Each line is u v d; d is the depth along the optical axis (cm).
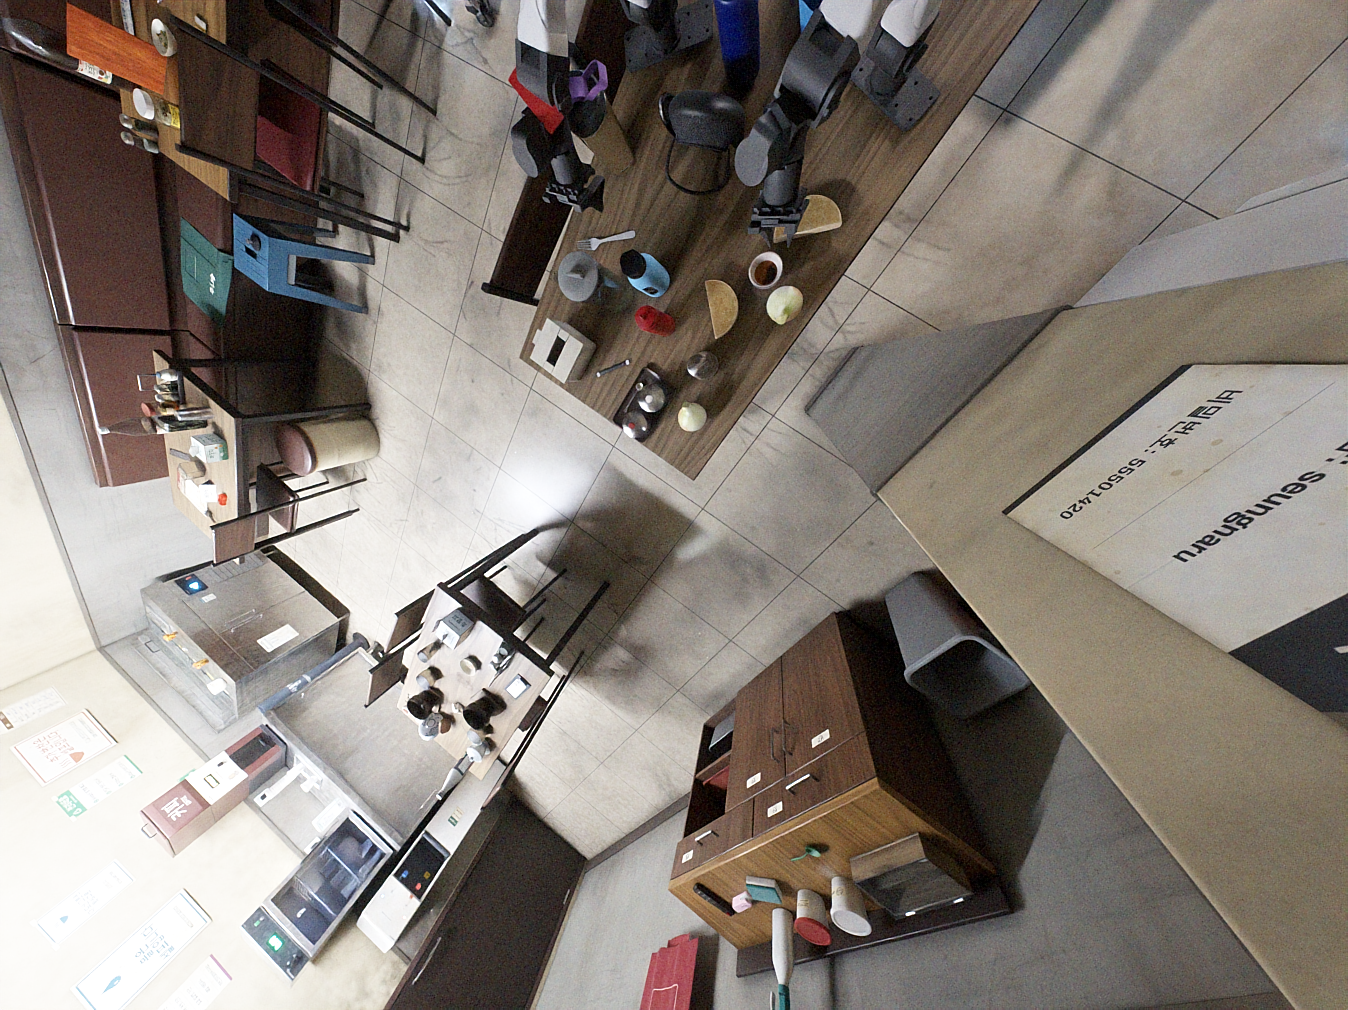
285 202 148.9
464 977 246.8
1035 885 86.3
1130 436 24.4
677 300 89.4
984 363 47.2
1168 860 72.2
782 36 68.1
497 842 307.9
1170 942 66.5
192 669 288.5
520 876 298.6
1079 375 32.0
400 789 268.5
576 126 66.1
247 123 122.7
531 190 82.2
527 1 49.3
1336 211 60.6
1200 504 18.8
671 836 237.6
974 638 111.5
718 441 96.7
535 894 294.7
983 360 47.9
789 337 83.4
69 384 191.9
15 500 200.2
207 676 280.1
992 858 96.1
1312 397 17.3
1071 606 21.6
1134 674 17.4
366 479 269.8
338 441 226.9
